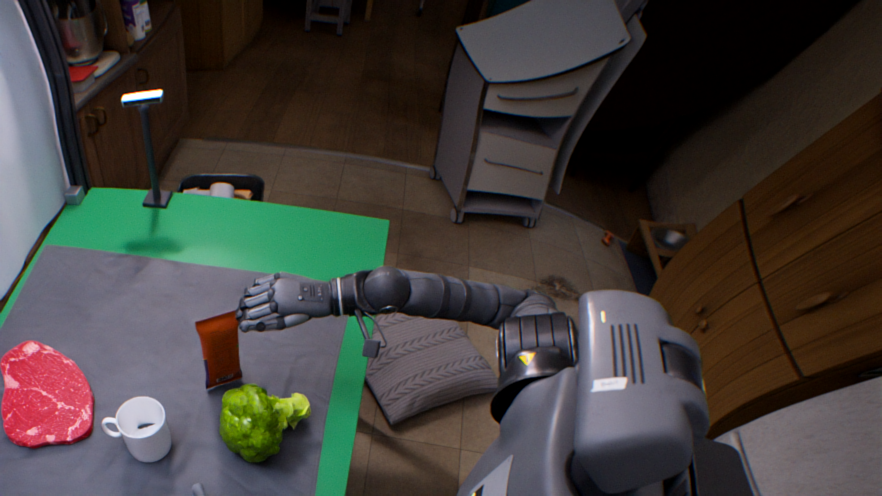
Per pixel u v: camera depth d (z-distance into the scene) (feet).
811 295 4.693
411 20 12.609
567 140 6.432
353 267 4.088
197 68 10.674
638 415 1.181
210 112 9.560
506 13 6.011
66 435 3.433
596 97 5.957
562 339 2.149
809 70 7.622
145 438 3.146
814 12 7.593
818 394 4.624
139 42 5.881
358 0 13.210
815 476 3.424
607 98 7.781
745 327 4.992
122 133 6.447
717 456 1.644
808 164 5.310
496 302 3.047
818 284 4.700
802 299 4.723
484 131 6.274
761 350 4.791
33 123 3.495
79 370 3.650
